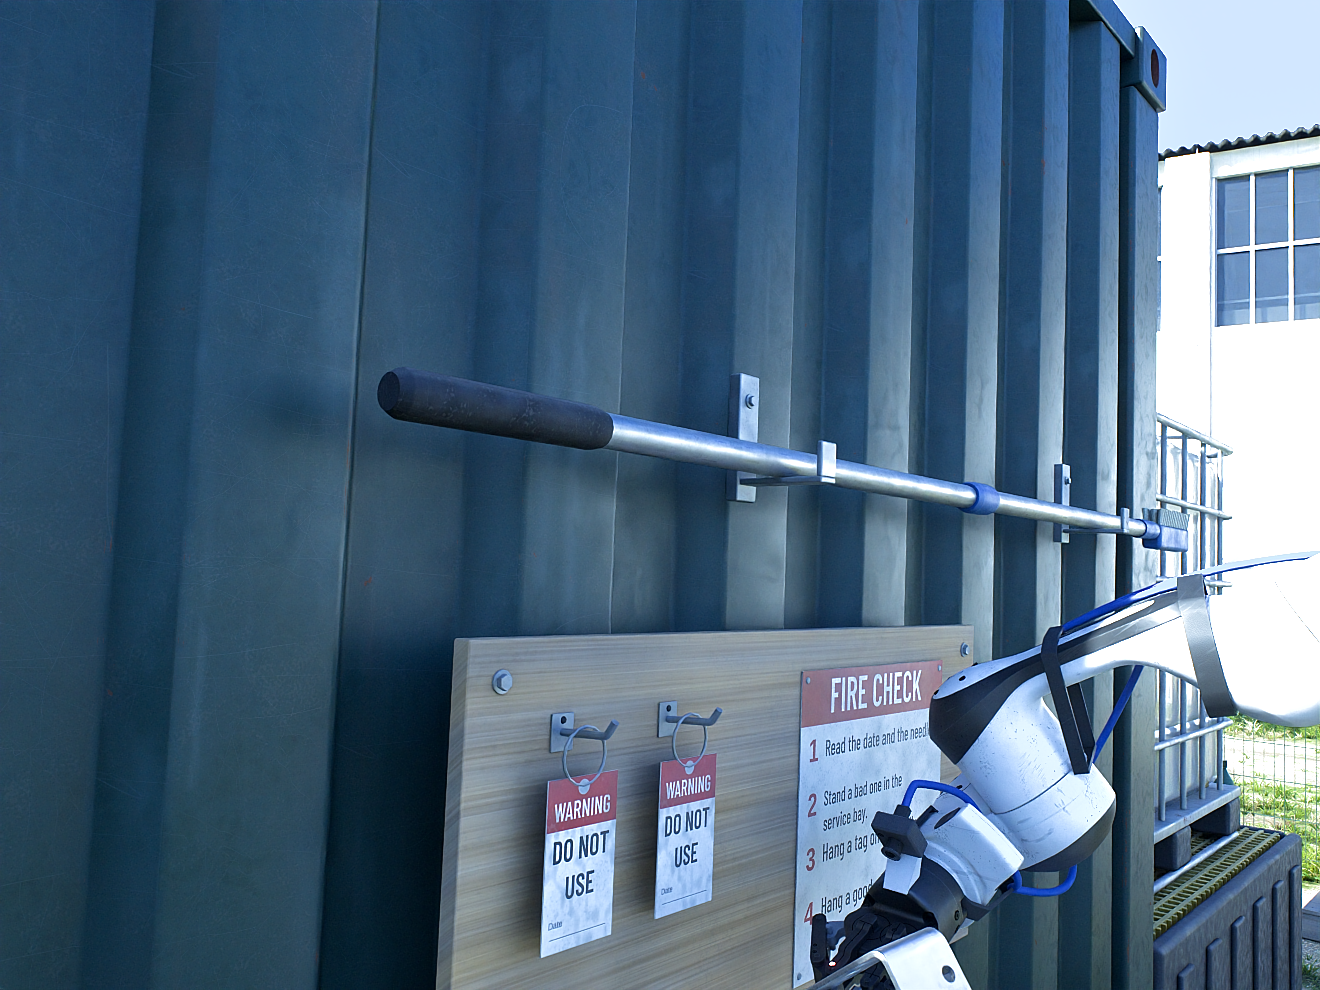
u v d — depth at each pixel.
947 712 0.912
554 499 0.853
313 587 0.688
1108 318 1.892
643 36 1.013
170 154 0.647
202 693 0.632
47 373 0.610
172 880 0.616
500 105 0.857
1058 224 1.714
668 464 1.030
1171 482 2.705
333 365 0.702
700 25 1.071
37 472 0.605
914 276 1.427
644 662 0.841
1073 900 1.788
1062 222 1.728
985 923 1.460
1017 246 1.665
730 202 1.052
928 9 1.472
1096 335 1.852
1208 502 2.979
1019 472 1.639
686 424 1.041
